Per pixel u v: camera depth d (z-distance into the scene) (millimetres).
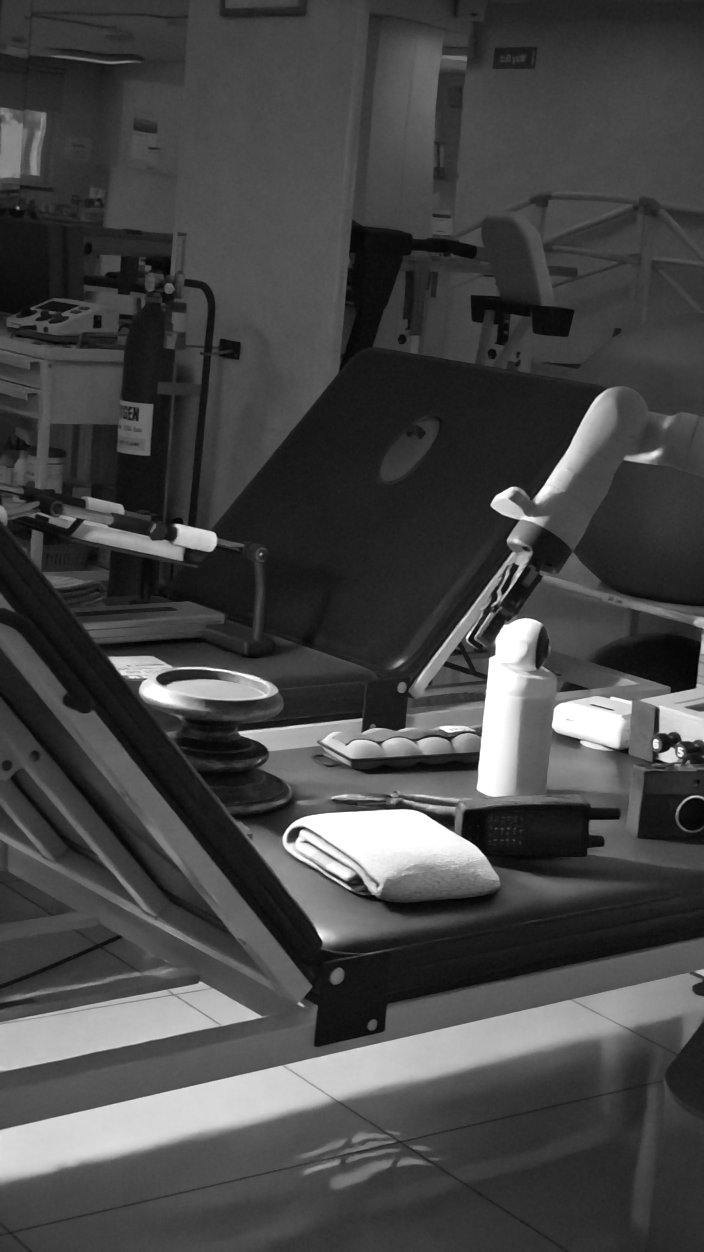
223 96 6074
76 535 3419
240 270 6040
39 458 6057
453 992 2359
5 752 2244
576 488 2638
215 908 2143
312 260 5762
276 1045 2209
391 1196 2862
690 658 4387
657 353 4196
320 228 5727
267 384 5956
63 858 2535
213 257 6148
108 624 3516
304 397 5817
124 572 5991
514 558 3688
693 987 3719
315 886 2434
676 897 2567
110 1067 2083
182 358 6301
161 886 2365
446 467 3862
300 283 5811
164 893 2375
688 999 3685
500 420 3865
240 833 2128
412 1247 2729
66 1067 2072
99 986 2367
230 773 2717
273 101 5878
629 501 4162
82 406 6127
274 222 5897
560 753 3137
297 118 5791
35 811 2504
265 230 5934
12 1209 2736
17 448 6417
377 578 3758
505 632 2826
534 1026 3501
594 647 5071
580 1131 3117
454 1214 2827
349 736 2964
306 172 5768
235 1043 2174
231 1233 2724
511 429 3831
